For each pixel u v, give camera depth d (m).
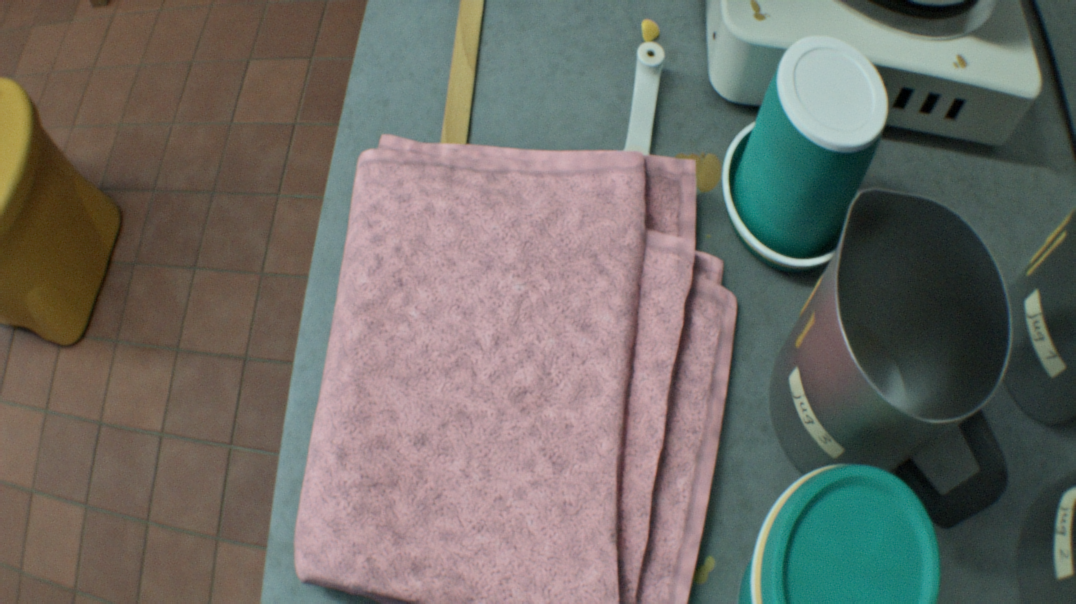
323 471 0.414
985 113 0.477
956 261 0.368
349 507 0.405
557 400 0.432
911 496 0.324
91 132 1.651
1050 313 0.390
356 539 0.398
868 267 0.415
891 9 0.464
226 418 1.408
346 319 0.450
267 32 1.712
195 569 1.314
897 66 0.459
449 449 0.425
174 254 1.529
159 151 1.618
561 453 0.423
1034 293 0.409
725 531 0.436
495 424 0.429
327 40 1.692
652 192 0.483
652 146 0.521
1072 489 0.371
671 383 0.439
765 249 0.471
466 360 0.442
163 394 1.427
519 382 0.437
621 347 0.437
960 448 0.444
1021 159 0.513
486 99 0.538
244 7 1.745
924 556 0.317
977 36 0.466
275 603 0.430
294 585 0.433
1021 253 0.487
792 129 0.398
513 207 0.472
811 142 0.393
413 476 0.419
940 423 0.315
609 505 0.406
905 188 0.506
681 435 0.439
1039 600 0.385
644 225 0.470
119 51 1.730
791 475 0.445
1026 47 0.464
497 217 0.469
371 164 0.496
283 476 0.455
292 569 0.436
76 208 1.380
